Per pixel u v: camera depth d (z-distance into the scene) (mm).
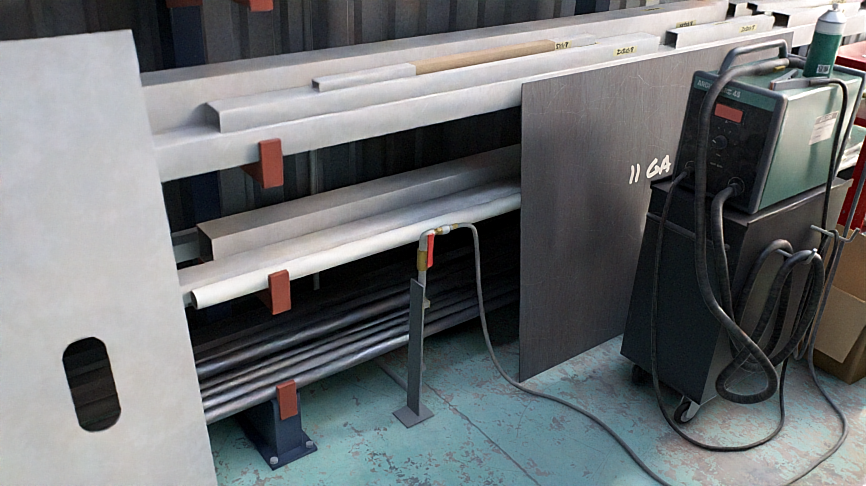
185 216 2195
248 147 1662
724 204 2024
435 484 2039
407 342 2235
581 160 2299
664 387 2443
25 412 1517
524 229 2236
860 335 2419
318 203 2064
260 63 1747
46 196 1431
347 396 2342
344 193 2128
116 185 1503
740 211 1989
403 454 2133
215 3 2131
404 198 2189
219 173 2355
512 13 2812
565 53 2158
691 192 2086
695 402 2202
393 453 2134
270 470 2059
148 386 1660
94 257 1515
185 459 1765
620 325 2679
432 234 1981
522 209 2206
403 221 2104
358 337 2237
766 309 2001
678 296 2151
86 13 1953
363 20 2441
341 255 1952
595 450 2177
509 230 2891
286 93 1722
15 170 1388
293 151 1735
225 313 2325
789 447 2220
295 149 1736
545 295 2382
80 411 1886
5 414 1494
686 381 2209
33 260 1448
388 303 2383
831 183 2075
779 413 2353
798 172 2014
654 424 2285
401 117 1884
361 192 2139
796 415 2348
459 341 2621
